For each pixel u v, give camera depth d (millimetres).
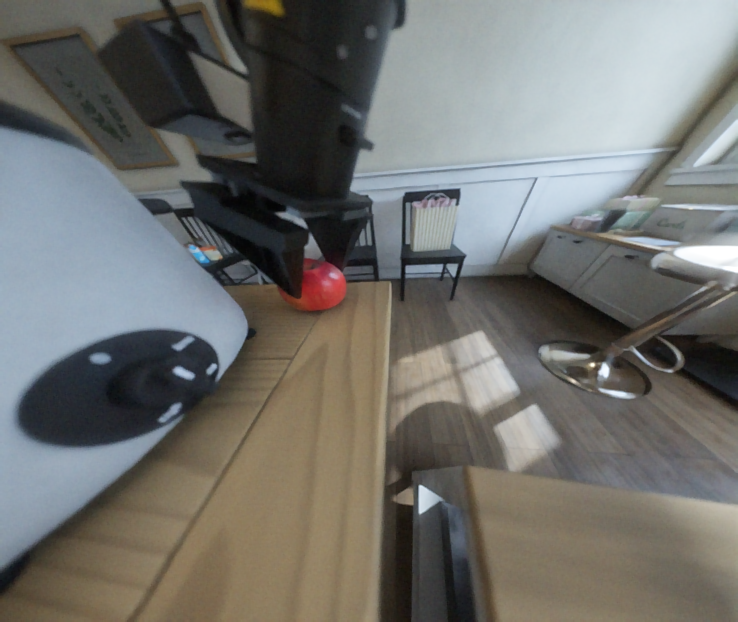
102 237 86
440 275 1866
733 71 888
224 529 82
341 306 240
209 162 103
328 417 121
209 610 66
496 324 1200
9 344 62
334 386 140
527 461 604
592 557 78
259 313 238
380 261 1792
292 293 185
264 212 122
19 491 66
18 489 66
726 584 71
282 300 264
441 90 979
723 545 79
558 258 1379
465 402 781
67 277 73
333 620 63
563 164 1169
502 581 75
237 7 90
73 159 85
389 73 946
